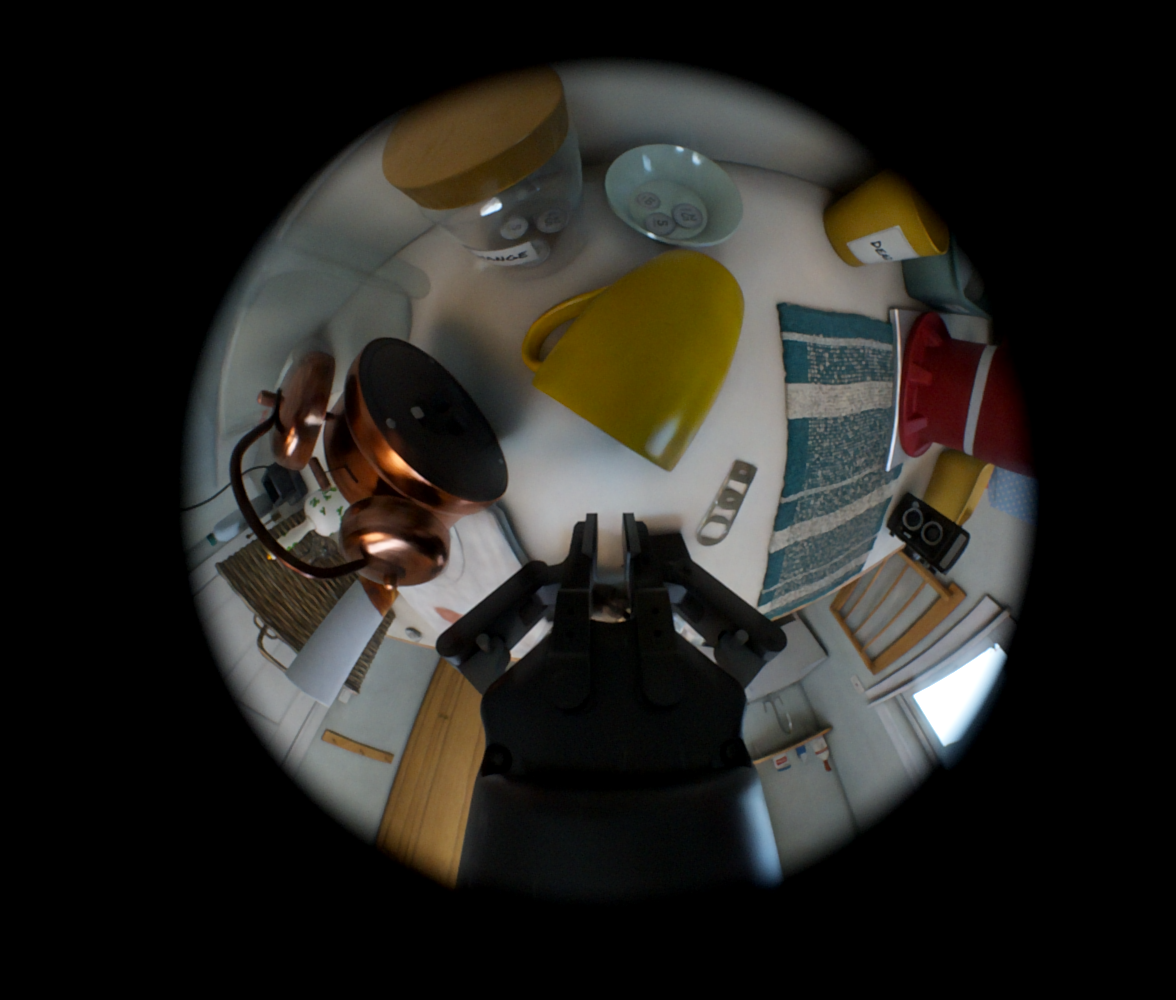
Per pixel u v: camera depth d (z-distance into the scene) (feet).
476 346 0.465
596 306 0.268
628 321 0.243
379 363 0.212
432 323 0.420
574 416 0.560
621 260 0.383
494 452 0.493
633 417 0.267
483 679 0.180
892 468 0.607
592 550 0.358
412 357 0.309
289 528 0.526
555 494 0.658
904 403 0.413
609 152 0.198
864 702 1.452
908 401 0.404
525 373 0.506
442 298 0.392
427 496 0.250
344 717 1.373
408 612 1.062
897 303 0.297
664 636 0.207
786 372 0.486
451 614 0.813
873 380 0.449
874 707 1.204
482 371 0.496
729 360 0.299
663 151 0.175
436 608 0.802
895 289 0.273
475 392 0.519
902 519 0.658
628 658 0.202
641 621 0.225
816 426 0.546
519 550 0.712
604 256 0.378
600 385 0.257
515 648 0.946
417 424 0.262
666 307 0.235
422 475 0.233
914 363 0.329
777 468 0.626
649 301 0.237
